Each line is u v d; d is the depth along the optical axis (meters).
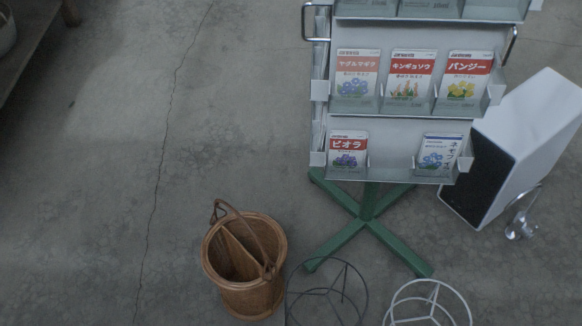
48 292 1.495
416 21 0.786
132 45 2.188
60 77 2.079
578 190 1.645
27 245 1.596
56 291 1.496
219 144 1.825
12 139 1.878
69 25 2.278
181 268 1.527
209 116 1.912
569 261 1.491
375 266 1.507
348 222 1.603
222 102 1.956
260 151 1.798
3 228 1.638
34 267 1.547
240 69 2.069
